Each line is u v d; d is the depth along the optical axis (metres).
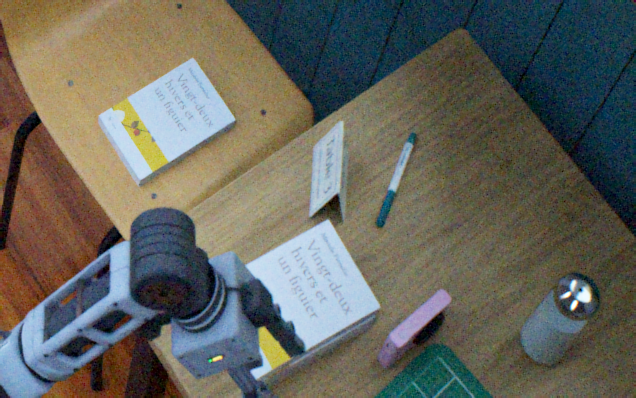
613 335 1.873
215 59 2.395
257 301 1.456
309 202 1.950
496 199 1.956
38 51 2.389
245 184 1.960
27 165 2.826
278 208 1.945
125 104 2.332
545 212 1.948
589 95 2.022
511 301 1.891
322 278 1.836
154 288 1.400
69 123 2.339
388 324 1.875
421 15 2.296
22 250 2.747
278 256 1.848
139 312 1.445
